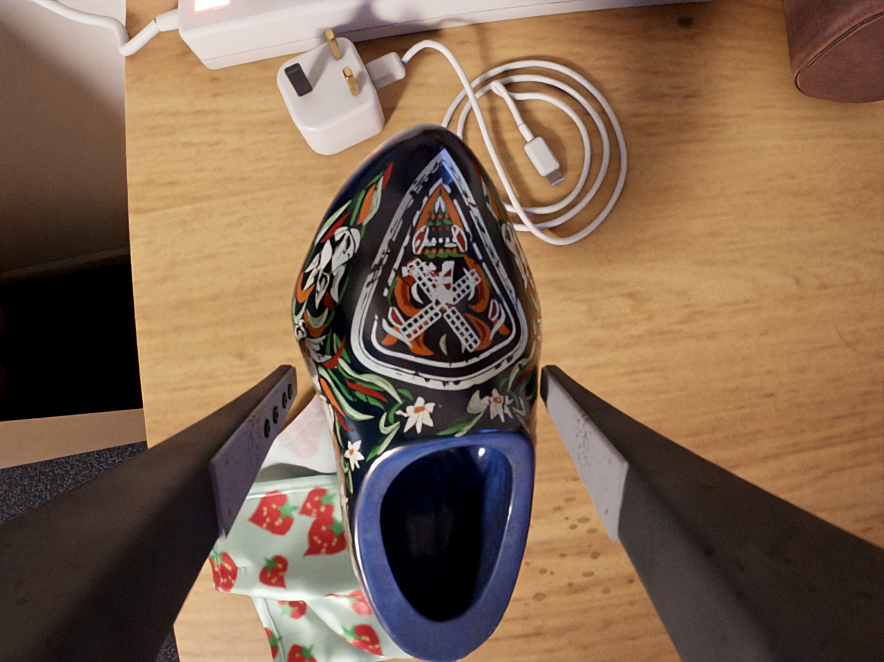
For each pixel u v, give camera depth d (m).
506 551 0.163
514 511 0.159
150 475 0.084
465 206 0.147
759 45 0.285
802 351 0.273
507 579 0.165
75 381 1.071
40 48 0.421
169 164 0.303
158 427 0.293
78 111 0.531
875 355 0.270
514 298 0.151
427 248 0.143
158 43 0.309
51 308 1.085
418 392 0.132
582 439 0.116
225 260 0.297
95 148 0.616
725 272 0.279
